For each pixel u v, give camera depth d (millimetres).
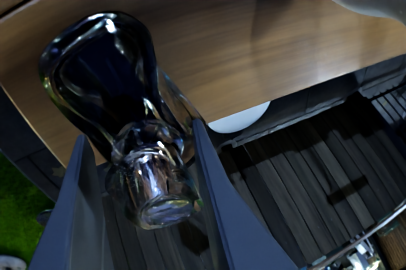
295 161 1811
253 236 71
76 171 85
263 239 71
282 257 67
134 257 1550
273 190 1714
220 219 75
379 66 1969
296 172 1763
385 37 176
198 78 148
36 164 1428
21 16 85
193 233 1610
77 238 75
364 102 2032
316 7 136
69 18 97
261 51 149
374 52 185
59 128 136
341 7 141
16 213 1695
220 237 72
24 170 1420
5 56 94
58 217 74
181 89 149
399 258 4289
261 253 68
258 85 169
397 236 4301
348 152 1794
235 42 138
